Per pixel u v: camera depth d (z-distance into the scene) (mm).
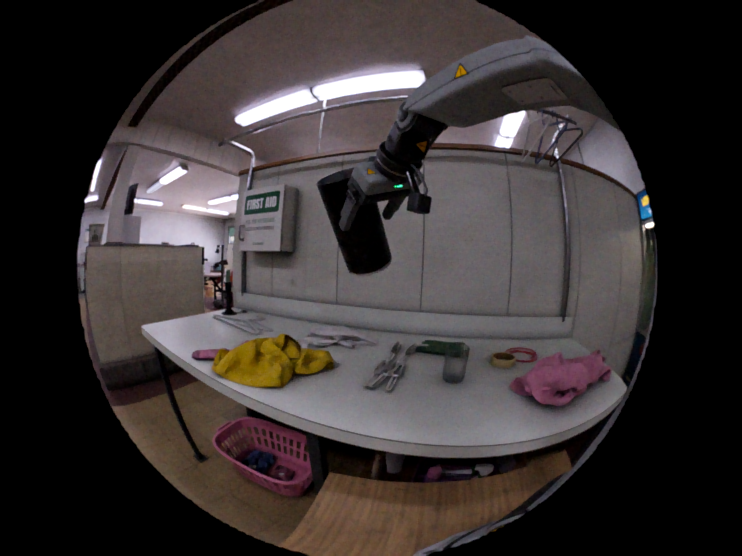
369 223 453
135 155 1601
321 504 274
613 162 1184
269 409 459
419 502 282
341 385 596
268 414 461
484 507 210
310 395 531
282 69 1704
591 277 821
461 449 337
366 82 1970
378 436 389
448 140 3313
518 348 820
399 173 325
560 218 876
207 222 9685
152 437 648
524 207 936
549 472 216
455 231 1042
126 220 1948
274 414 455
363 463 1129
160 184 3918
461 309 1044
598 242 796
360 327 1165
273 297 1314
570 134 1978
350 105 846
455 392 550
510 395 491
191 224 8762
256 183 1365
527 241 940
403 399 531
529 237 936
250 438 1205
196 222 9034
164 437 769
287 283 1306
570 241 863
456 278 1048
